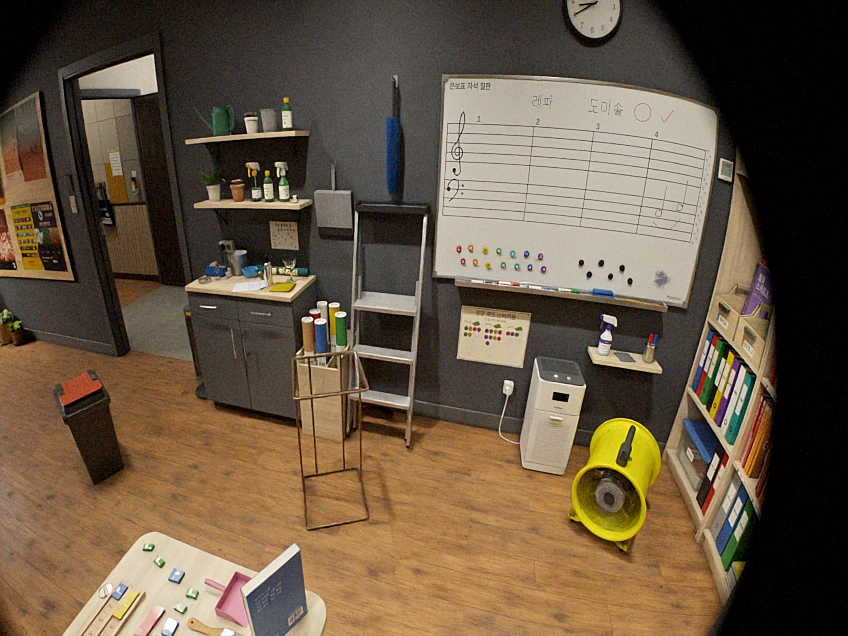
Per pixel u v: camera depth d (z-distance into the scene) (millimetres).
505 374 2382
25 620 1441
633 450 1721
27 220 3209
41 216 3124
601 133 1727
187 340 3750
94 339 3533
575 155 1805
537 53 1703
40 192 3022
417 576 1710
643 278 1904
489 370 2406
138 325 4094
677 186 1687
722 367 1703
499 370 2385
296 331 2313
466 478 2195
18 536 1813
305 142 2225
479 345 2359
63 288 3418
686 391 2019
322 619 977
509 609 1562
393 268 2351
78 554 1766
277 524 1957
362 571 1737
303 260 2522
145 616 965
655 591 1548
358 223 2219
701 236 1721
